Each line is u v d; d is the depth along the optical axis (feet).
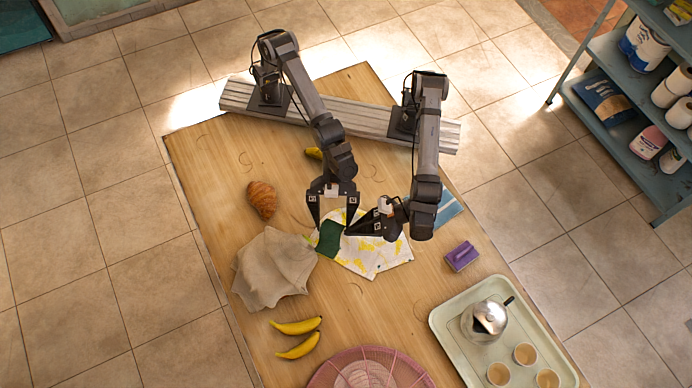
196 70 9.136
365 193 5.265
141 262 7.367
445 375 4.422
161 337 6.865
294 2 10.058
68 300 7.061
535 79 9.303
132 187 7.952
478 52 9.576
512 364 4.471
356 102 5.665
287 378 4.367
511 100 9.045
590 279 7.469
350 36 9.661
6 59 9.126
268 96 5.451
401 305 4.709
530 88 9.195
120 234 7.566
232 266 4.822
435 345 4.543
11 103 8.656
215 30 9.624
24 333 6.823
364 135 5.553
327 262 4.888
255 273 4.455
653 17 6.553
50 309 6.992
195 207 5.123
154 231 7.608
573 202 8.085
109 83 8.930
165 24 9.659
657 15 6.574
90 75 9.004
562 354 4.462
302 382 4.356
